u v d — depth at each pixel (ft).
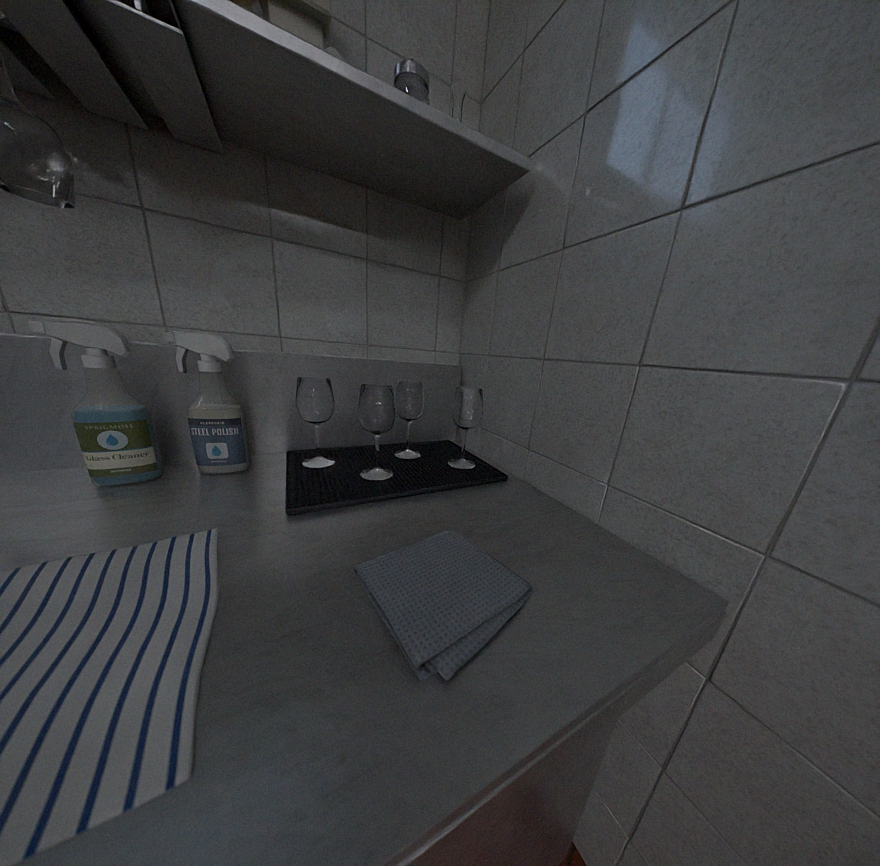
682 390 1.316
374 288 2.460
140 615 0.918
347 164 1.944
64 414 1.738
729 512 1.202
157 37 1.121
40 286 1.658
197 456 1.836
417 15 2.065
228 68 1.322
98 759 0.606
